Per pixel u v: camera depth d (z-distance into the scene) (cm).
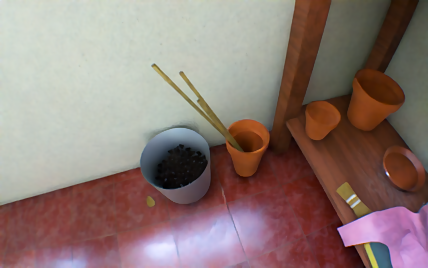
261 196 70.5
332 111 58.2
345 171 54.7
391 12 48.0
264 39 52.6
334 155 57.7
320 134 57.2
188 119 65.6
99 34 35.4
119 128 57.1
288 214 66.9
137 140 63.9
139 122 58.6
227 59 53.7
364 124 60.9
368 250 40.5
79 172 63.6
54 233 54.9
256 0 43.1
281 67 62.5
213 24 44.5
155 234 60.4
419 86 56.2
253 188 72.2
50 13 26.9
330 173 54.2
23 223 54.0
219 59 52.8
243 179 74.1
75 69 38.2
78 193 65.7
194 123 68.1
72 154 56.2
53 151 51.7
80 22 31.5
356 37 62.2
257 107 73.3
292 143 84.3
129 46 40.6
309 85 73.8
